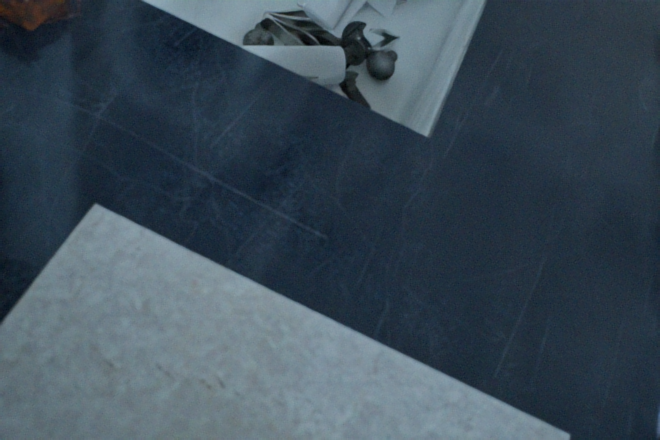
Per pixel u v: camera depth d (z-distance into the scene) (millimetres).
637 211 396
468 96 412
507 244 356
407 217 348
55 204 301
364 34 720
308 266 317
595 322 343
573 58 462
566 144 411
